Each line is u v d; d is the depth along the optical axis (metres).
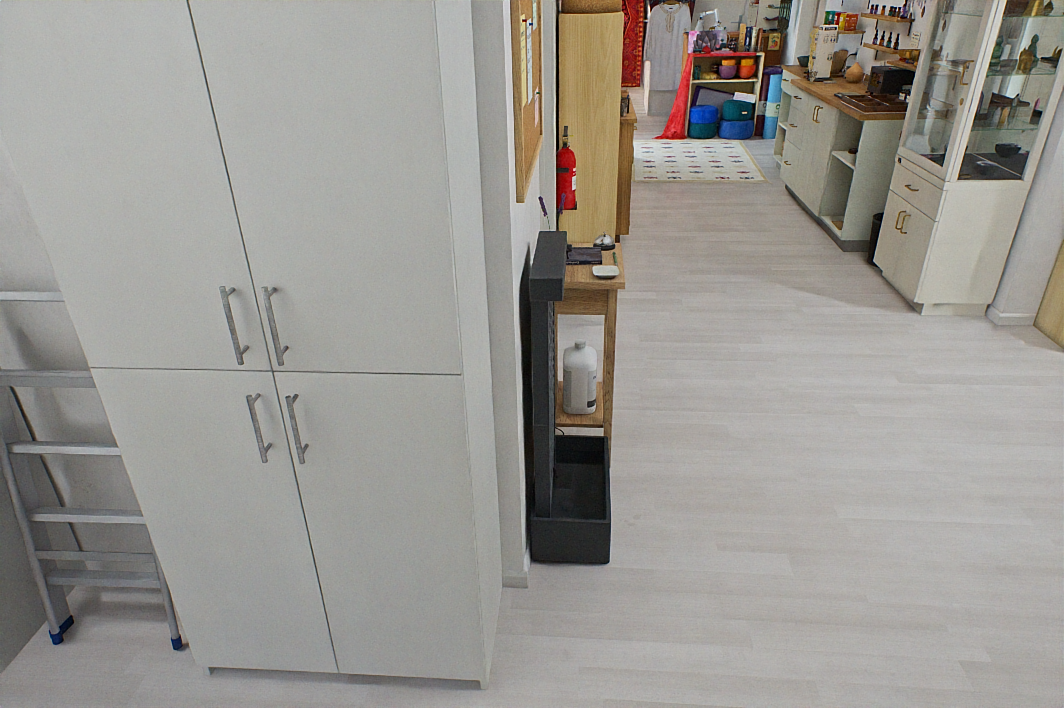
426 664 1.877
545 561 2.350
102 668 2.034
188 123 1.246
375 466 1.575
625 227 4.975
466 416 1.516
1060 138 3.362
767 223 5.425
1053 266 3.649
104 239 1.365
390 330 1.409
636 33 11.659
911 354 3.542
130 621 2.179
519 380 1.998
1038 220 3.546
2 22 1.193
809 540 2.409
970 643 2.036
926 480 2.676
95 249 1.377
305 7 1.142
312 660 1.906
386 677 1.978
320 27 1.154
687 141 8.121
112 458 2.151
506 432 1.989
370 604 1.786
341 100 1.205
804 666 1.978
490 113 1.582
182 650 2.078
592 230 4.144
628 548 2.394
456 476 1.570
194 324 1.439
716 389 3.291
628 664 1.995
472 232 1.547
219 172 1.283
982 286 3.809
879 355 3.541
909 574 2.267
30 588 2.126
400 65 1.171
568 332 3.856
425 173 1.253
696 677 1.954
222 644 1.903
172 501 1.674
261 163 1.269
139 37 1.185
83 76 1.223
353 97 1.201
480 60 1.532
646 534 2.452
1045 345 3.590
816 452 2.845
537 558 2.327
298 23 1.154
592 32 3.648
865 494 2.613
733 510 2.551
